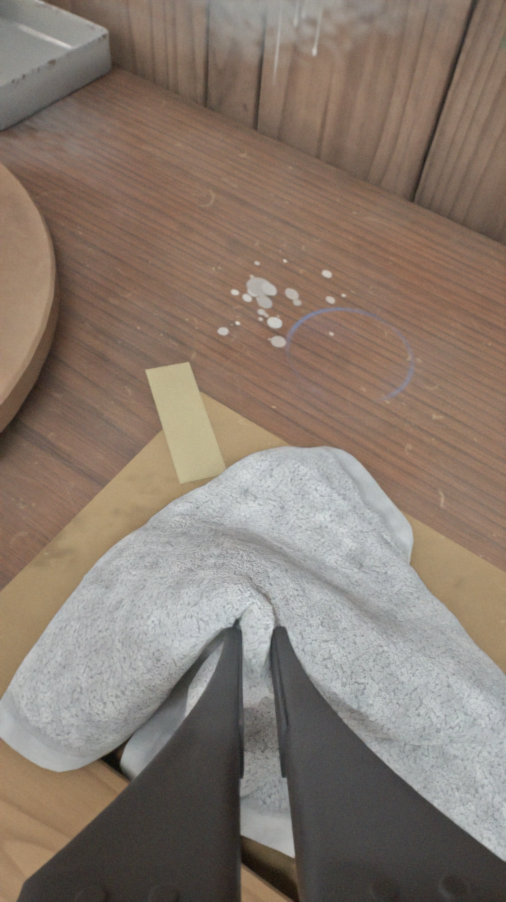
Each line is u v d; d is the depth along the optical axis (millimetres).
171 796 124
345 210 456
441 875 107
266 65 476
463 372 380
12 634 272
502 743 241
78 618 228
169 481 320
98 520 305
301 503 293
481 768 240
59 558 293
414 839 114
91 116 491
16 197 367
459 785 238
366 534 288
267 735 221
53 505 307
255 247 425
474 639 290
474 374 380
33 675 230
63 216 424
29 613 278
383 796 124
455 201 465
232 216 440
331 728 145
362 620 226
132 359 362
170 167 465
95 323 374
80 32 520
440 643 239
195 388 354
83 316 377
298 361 373
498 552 316
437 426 356
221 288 400
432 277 425
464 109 420
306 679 165
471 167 443
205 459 329
